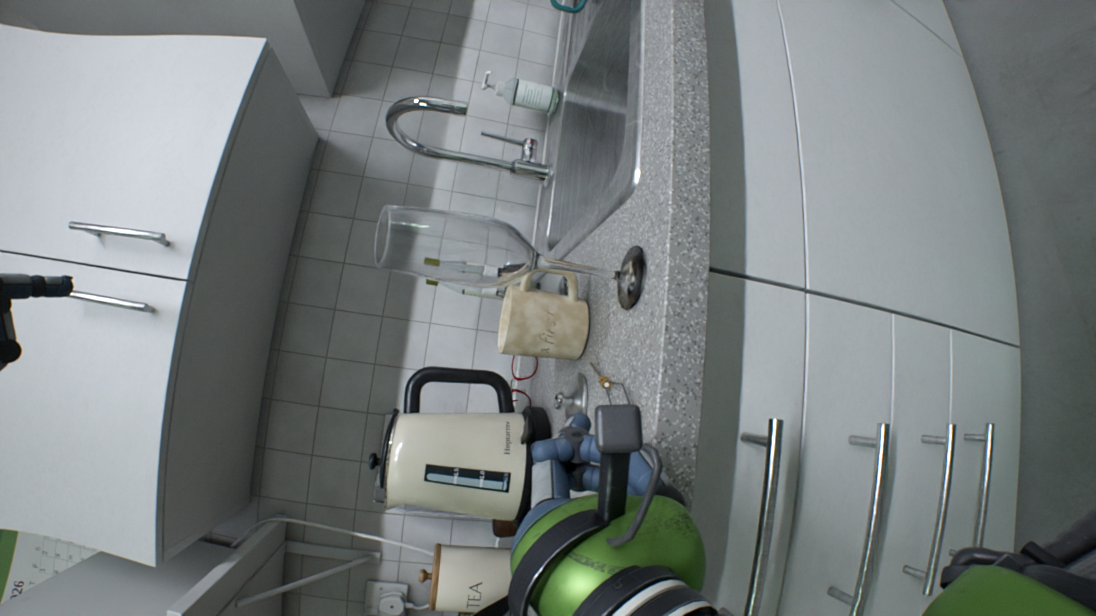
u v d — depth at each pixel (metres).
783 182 0.390
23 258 0.424
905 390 0.395
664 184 0.322
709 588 0.317
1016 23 0.563
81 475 0.412
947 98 0.520
